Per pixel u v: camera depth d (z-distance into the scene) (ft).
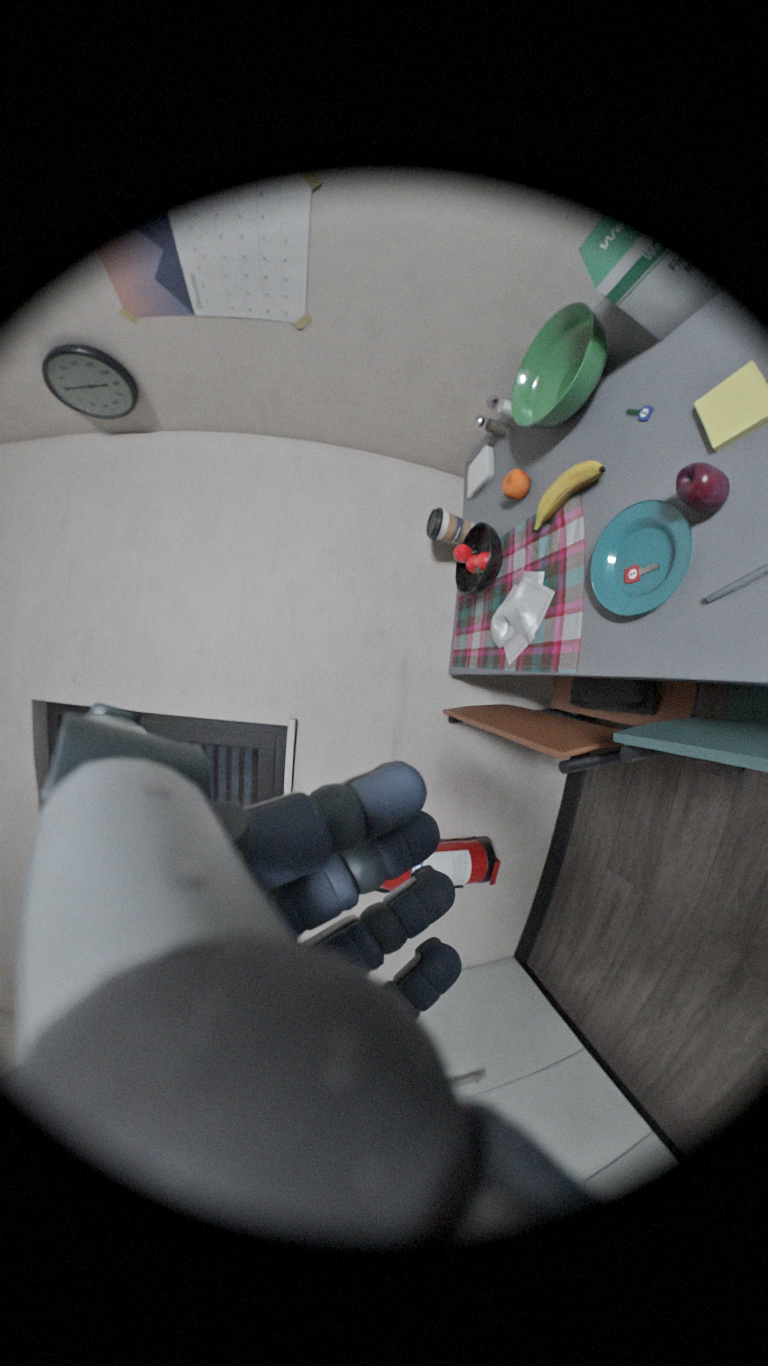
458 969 0.206
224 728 2.969
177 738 2.917
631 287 0.502
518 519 1.851
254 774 10.931
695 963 1.817
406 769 0.215
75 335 0.986
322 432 2.458
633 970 2.405
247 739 3.090
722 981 1.521
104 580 2.314
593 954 2.979
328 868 0.203
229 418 2.194
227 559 2.585
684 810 2.363
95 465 2.099
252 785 10.953
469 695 3.272
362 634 2.953
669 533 0.834
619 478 1.048
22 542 1.999
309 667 2.877
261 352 1.514
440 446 2.530
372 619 2.957
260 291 1.039
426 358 1.557
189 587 2.534
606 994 2.604
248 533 2.597
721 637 0.707
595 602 1.255
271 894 0.179
